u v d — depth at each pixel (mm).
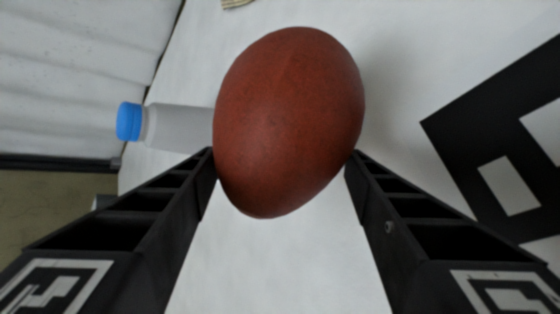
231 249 291
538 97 112
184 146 286
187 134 280
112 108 668
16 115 603
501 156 120
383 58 169
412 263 60
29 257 56
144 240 61
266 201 95
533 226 110
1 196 1201
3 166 682
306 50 88
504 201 118
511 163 117
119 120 256
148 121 264
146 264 60
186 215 84
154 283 64
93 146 790
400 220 69
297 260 213
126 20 483
